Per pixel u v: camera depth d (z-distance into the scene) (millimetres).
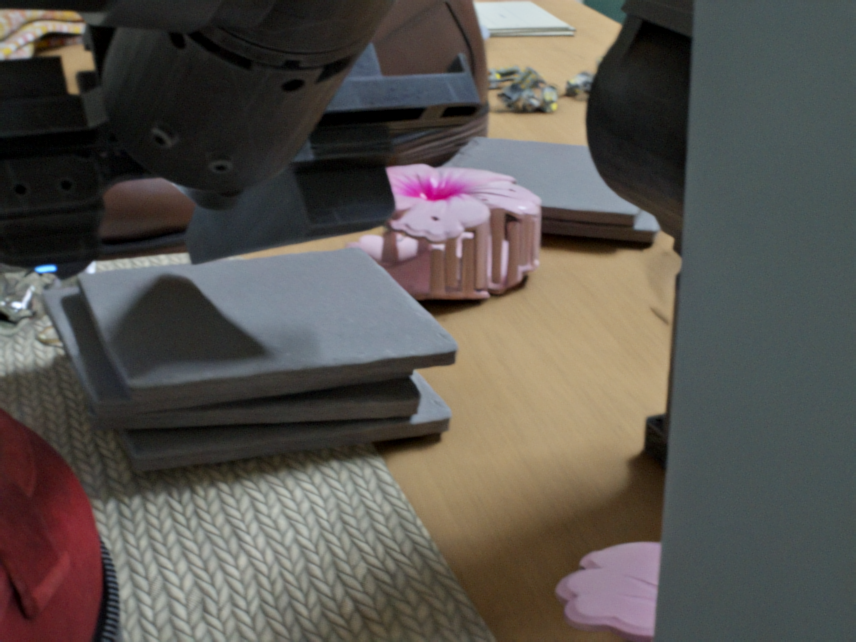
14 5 283
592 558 317
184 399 415
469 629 347
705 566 165
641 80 373
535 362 503
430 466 433
